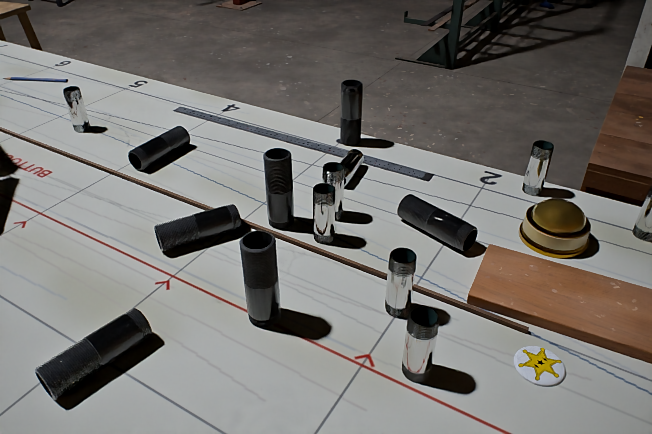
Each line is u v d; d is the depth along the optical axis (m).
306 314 0.681
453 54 3.612
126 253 0.784
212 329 0.661
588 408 0.566
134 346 0.621
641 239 0.805
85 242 0.806
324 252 0.772
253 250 0.592
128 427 0.550
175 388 0.589
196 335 0.653
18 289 0.721
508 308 0.668
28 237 0.817
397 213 0.839
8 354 0.629
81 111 1.093
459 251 0.784
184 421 0.556
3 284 0.730
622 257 0.771
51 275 0.745
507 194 0.910
